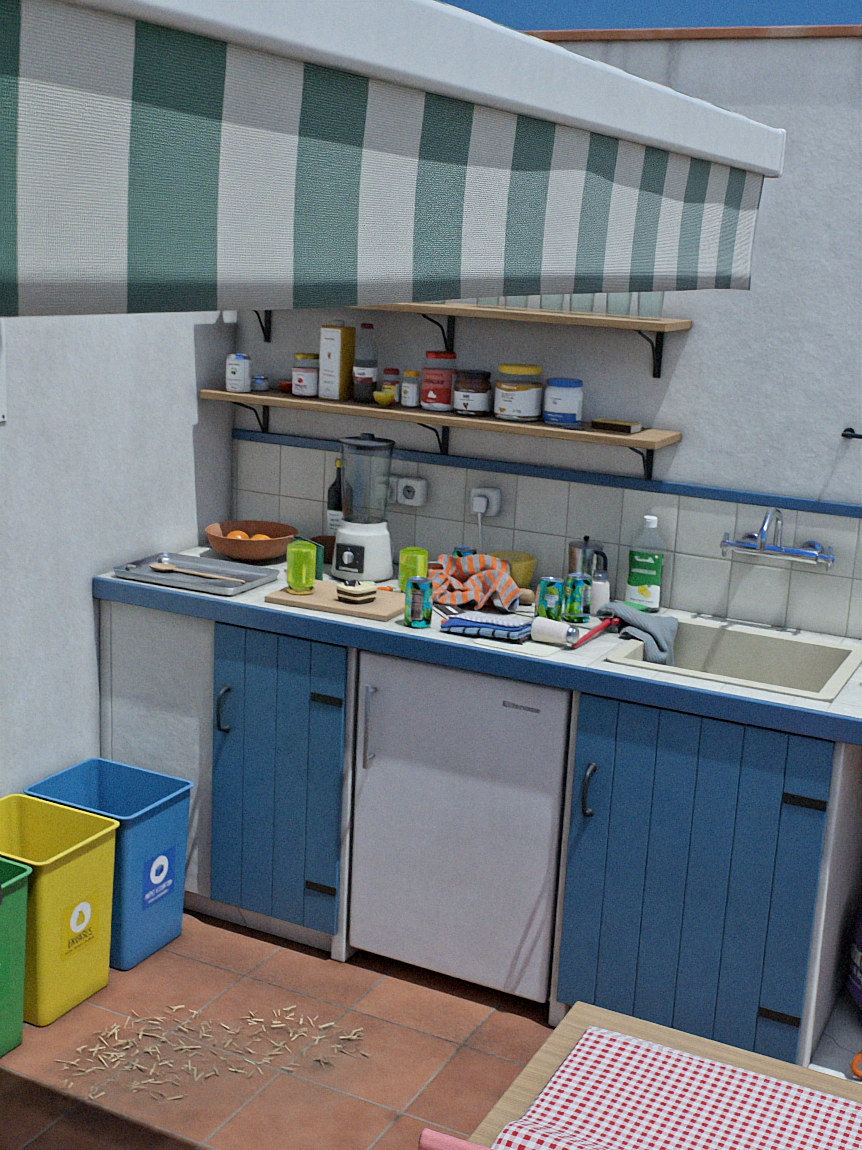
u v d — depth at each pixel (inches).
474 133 41.58
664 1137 68.45
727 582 141.38
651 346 138.58
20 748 139.69
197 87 29.56
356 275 36.82
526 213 46.07
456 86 38.95
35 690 140.43
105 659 148.32
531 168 45.73
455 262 41.98
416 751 133.17
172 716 145.70
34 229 26.03
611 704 122.57
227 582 144.57
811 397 134.79
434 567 144.85
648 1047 75.91
